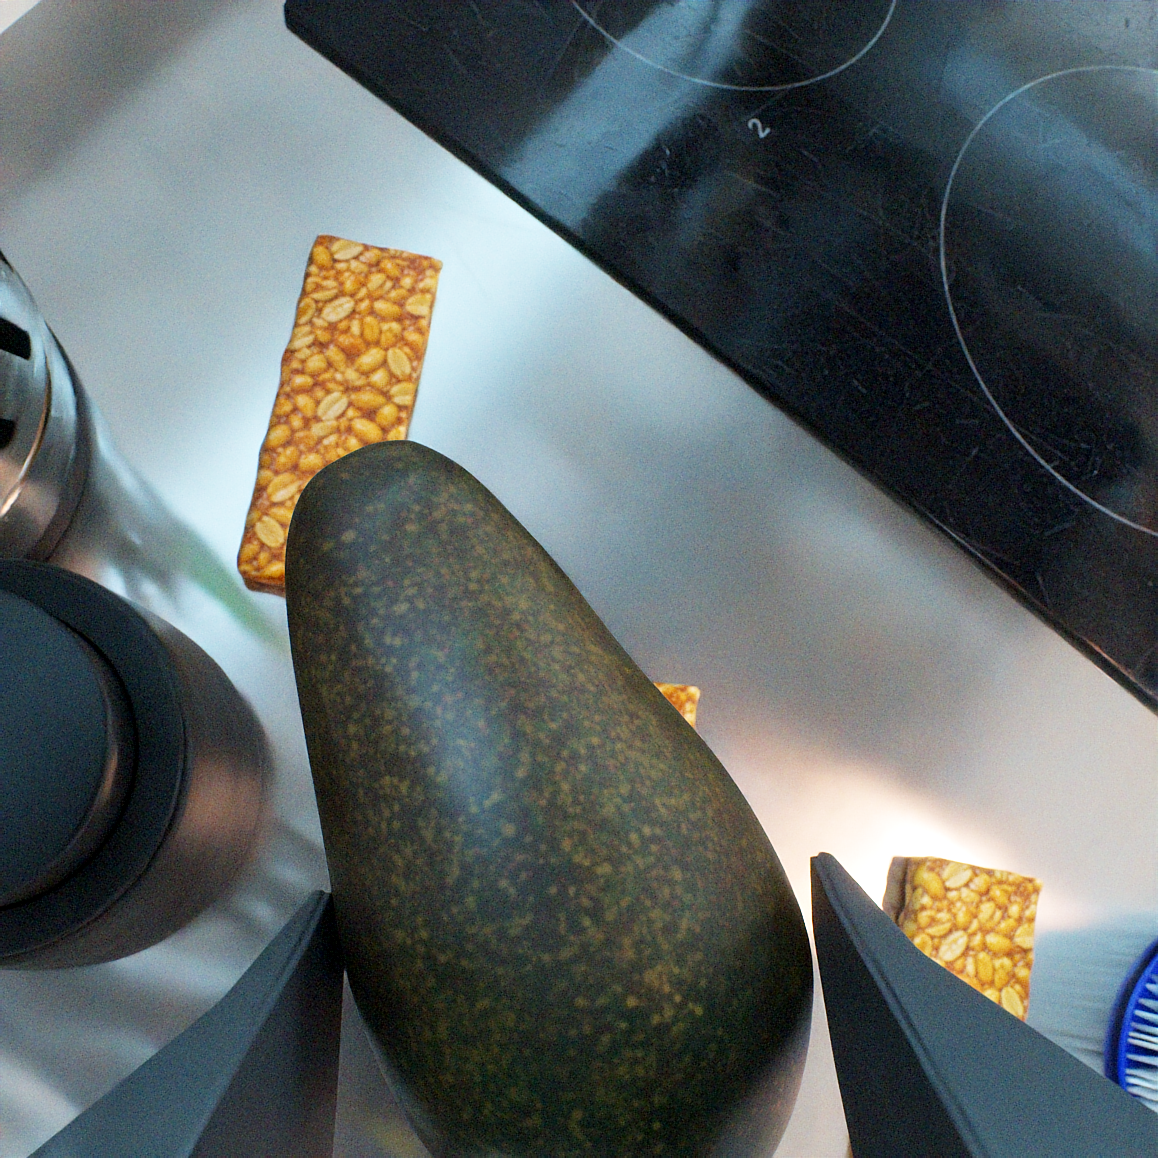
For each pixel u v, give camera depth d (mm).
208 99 402
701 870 140
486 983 132
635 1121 129
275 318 387
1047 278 438
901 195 435
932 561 408
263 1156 123
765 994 139
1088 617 408
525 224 411
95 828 225
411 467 152
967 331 426
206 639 359
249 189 396
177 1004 334
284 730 357
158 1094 114
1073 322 436
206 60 405
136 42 402
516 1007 130
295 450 363
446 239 404
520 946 131
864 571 402
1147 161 461
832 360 414
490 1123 133
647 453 399
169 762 243
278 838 350
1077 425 425
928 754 391
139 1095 114
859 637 396
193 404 376
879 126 441
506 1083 131
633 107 424
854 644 396
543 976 130
